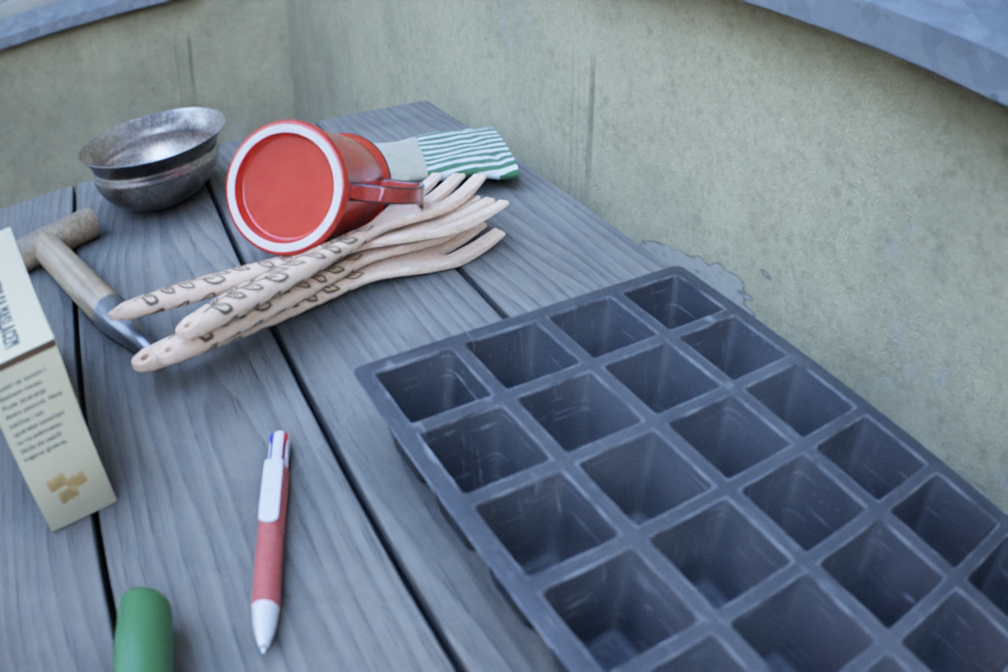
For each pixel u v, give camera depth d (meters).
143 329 0.497
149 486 0.407
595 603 0.318
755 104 0.503
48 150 1.481
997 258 0.358
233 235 0.653
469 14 0.840
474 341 0.433
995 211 0.350
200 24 1.513
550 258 0.607
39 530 0.373
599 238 0.633
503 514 0.345
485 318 0.540
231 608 0.343
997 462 0.386
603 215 0.723
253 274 0.518
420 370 0.423
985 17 0.309
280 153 0.528
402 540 0.381
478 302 0.556
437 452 0.382
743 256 0.564
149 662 0.279
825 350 0.510
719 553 0.343
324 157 0.523
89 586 0.346
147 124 0.728
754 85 0.497
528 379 0.462
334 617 0.342
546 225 0.652
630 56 0.611
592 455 0.358
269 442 0.439
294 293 0.503
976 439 0.399
